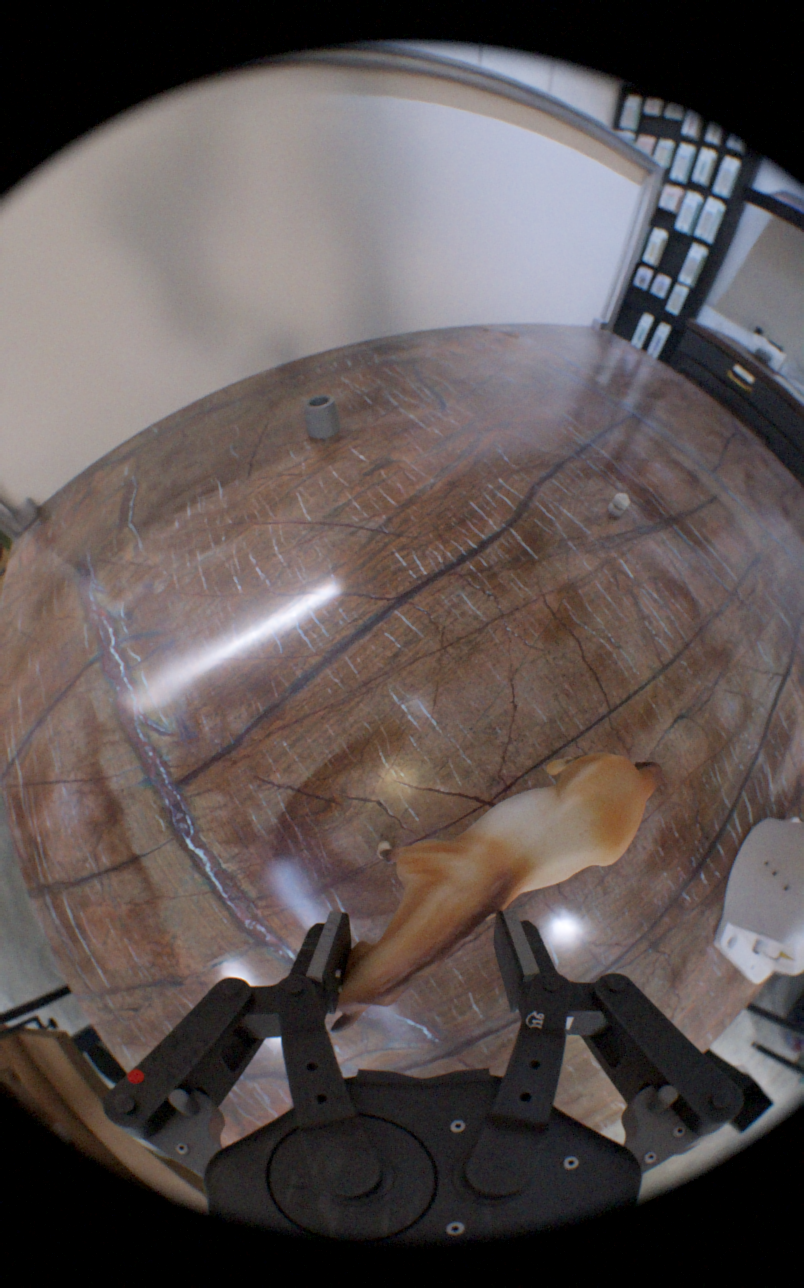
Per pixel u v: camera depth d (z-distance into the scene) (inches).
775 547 14.15
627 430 17.10
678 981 6.24
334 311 17.78
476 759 9.90
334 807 9.33
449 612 11.72
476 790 9.55
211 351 15.85
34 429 11.14
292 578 12.21
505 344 21.73
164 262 8.53
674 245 21.20
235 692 10.58
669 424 18.34
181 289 10.78
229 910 7.86
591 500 14.11
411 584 12.12
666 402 20.08
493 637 11.39
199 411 17.63
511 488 14.13
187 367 15.80
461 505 13.62
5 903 25.06
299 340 18.73
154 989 6.14
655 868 8.27
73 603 11.94
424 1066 5.70
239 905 7.96
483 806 9.37
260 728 10.16
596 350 23.52
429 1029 6.42
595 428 16.77
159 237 6.88
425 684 10.77
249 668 10.90
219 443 15.81
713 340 20.49
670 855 8.39
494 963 7.40
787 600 12.56
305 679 10.79
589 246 16.75
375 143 5.86
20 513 13.54
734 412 24.53
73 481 15.91
